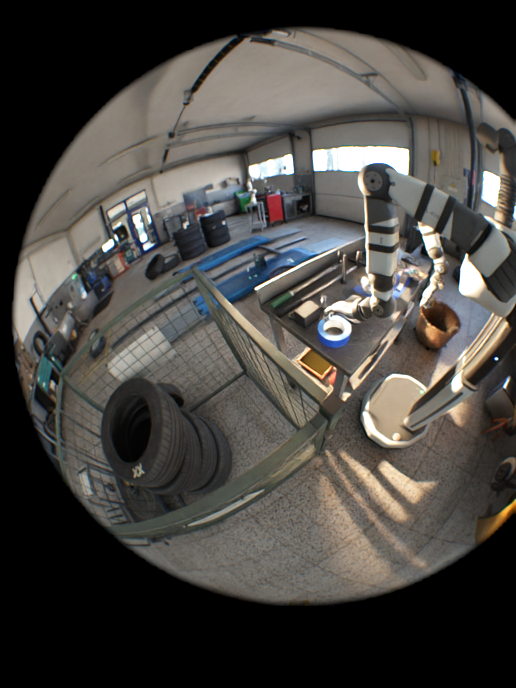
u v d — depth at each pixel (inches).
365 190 10.78
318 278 35.22
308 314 25.57
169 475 16.05
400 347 61.69
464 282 13.01
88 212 93.31
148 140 54.94
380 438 32.71
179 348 68.51
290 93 56.28
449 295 82.20
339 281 35.30
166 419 20.89
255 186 270.17
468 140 42.86
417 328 61.44
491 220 8.74
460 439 31.73
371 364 44.42
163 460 15.92
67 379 11.92
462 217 6.96
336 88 47.32
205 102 43.05
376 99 53.59
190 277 113.59
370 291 31.14
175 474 17.57
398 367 55.74
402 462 32.93
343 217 192.62
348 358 22.37
